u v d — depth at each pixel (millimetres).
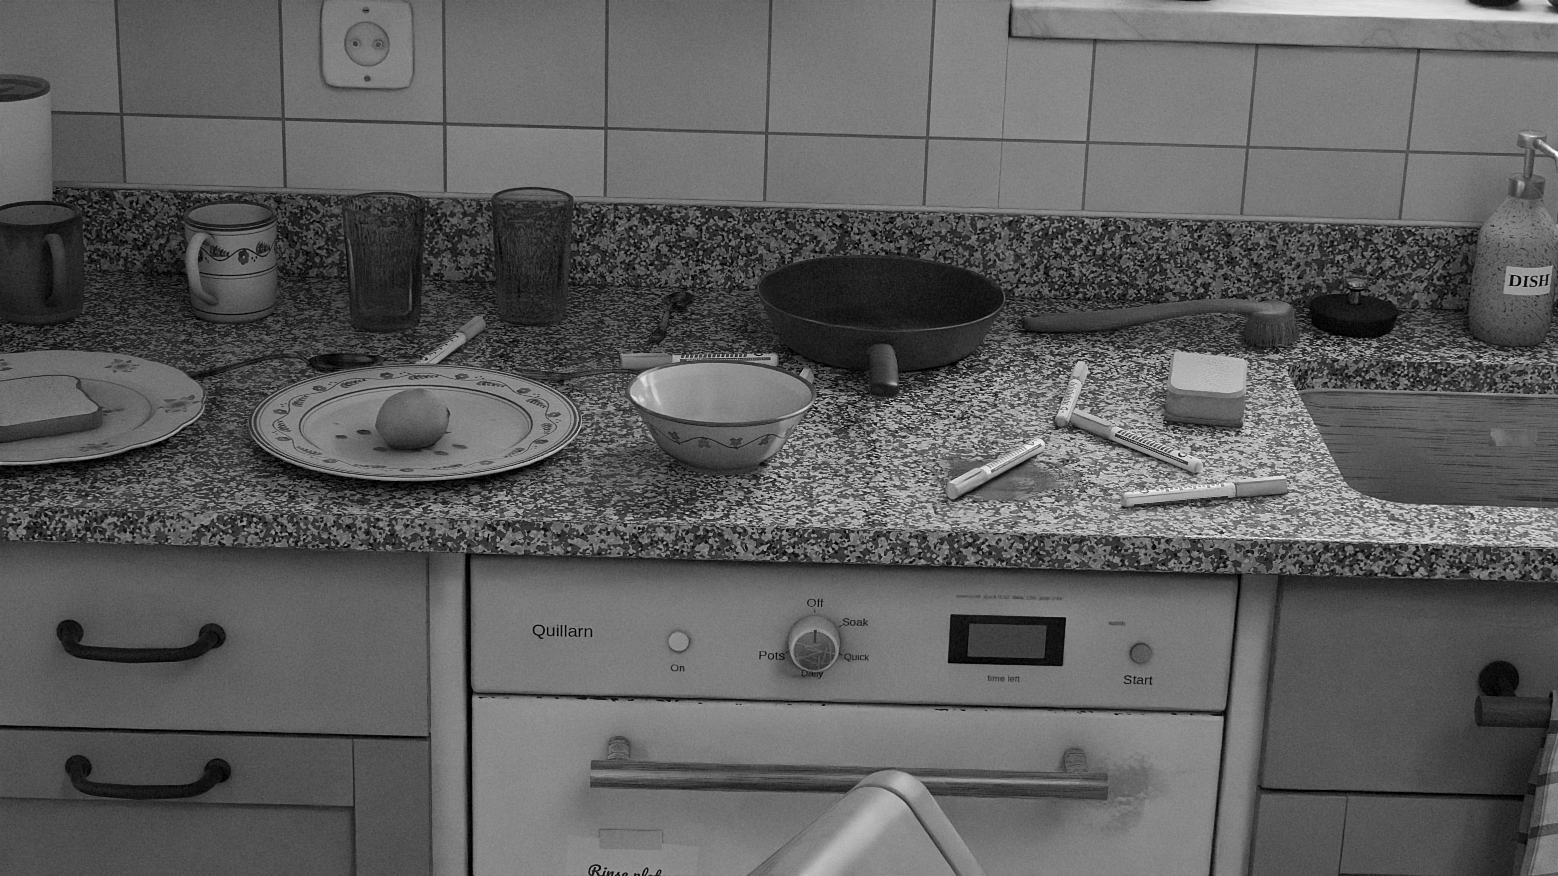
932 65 2642
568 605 2210
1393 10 2642
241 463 2244
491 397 2372
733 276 2700
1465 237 2690
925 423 2378
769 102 2654
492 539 2160
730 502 2199
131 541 2160
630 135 2664
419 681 2235
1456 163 2678
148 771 2262
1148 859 2294
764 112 2657
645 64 2641
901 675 2232
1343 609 2217
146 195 2669
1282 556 2169
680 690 2236
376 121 2658
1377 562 2171
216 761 2255
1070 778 2206
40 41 2630
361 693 2238
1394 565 2172
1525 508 2240
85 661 2227
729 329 2594
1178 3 2641
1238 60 2642
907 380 2478
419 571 2202
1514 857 2295
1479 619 2221
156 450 2265
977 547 2165
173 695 2238
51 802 2280
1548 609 2218
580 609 2211
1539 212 2586
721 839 2286
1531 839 2199
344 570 2201
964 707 2249
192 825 2288
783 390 2304
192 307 2575
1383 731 2255
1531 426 2595
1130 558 2169
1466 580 2209
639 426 2350
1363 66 2645
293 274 2697
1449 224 2693
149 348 2495
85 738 2251
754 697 2239
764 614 2213
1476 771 2268
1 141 2559
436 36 2630
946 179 2681
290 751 2256
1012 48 2637
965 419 2390
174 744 2253
